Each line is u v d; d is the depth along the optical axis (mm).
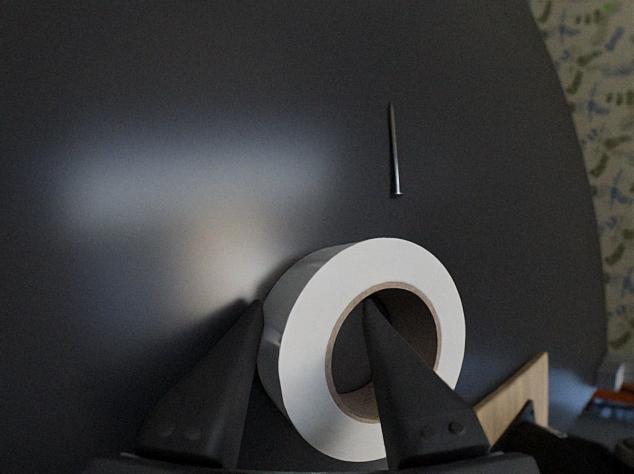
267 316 145
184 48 153
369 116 207
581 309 353
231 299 152
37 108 114
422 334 167
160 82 146
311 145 183
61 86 121
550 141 358
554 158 356
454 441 67
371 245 143
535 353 278
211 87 159
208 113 157
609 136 385
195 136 152
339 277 133
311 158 182
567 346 322
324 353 126
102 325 122
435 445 67
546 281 301
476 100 276
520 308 268
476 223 246
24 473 91
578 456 168
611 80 361
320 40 197
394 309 185
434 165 230
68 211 120
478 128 269
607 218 410
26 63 112
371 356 115
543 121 357
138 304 131
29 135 112
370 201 197
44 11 116
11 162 107
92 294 121
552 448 188
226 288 152
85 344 117
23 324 104
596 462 157
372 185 200
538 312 287
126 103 137
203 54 158
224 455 69
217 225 153
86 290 120
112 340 123
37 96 114
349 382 176
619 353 393
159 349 132
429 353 160
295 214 173
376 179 202
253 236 161
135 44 140
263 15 179
